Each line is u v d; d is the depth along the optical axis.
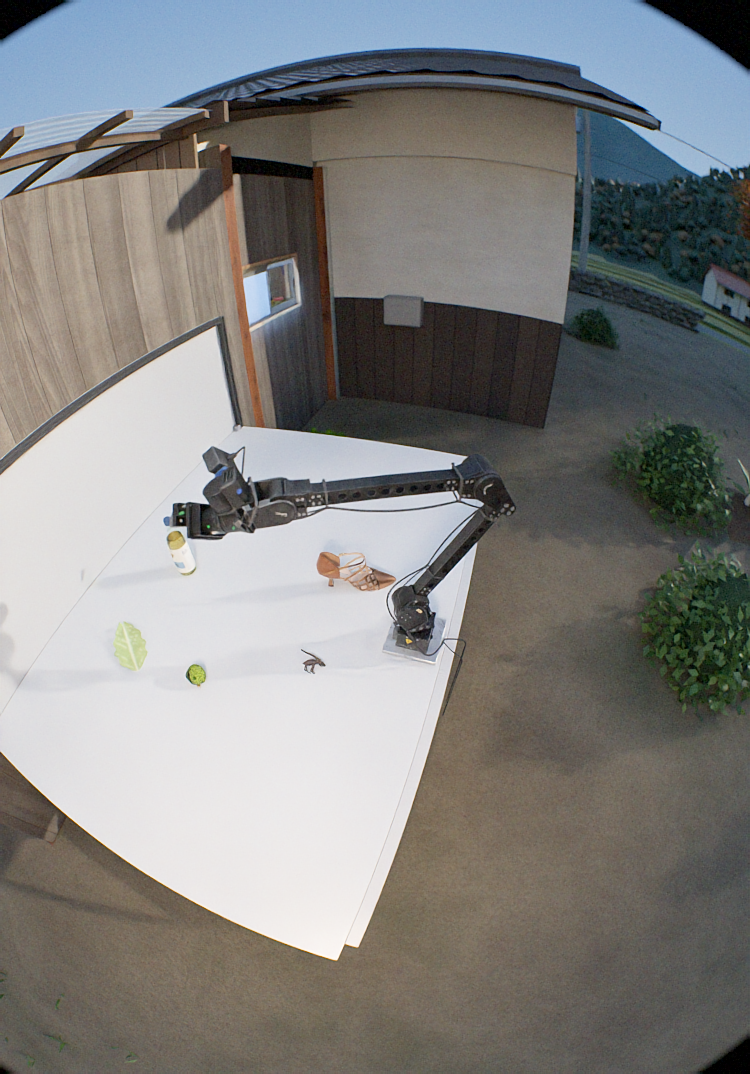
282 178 2.065
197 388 1.721
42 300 0.897
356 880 0.724
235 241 1.717
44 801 1.216
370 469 1.782
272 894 0.696
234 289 1.877
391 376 3.711
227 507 0.727
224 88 2.767
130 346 1.376
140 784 0.873
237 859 0.755
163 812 0.825
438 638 1.166
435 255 2.754
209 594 1.328
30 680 1.067
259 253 2.220
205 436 1.881
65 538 1.212
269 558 1.433
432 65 1.317
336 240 2.878
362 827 0.819
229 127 1.370
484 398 3.554
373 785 0.894
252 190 1.863
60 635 1.204
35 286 0.843
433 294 3.016
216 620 1.254
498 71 1.135
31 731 0.938
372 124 1.917
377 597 1.299
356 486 0.769
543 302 2.728
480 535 0.915
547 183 1.958
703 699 1.553
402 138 1.972
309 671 1.125
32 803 1.144
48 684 1.064
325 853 0.774
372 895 0.698
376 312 3.293
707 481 2.372
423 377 3.615
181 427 1.695
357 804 0.861
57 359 1.063
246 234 2.018
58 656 1.143
